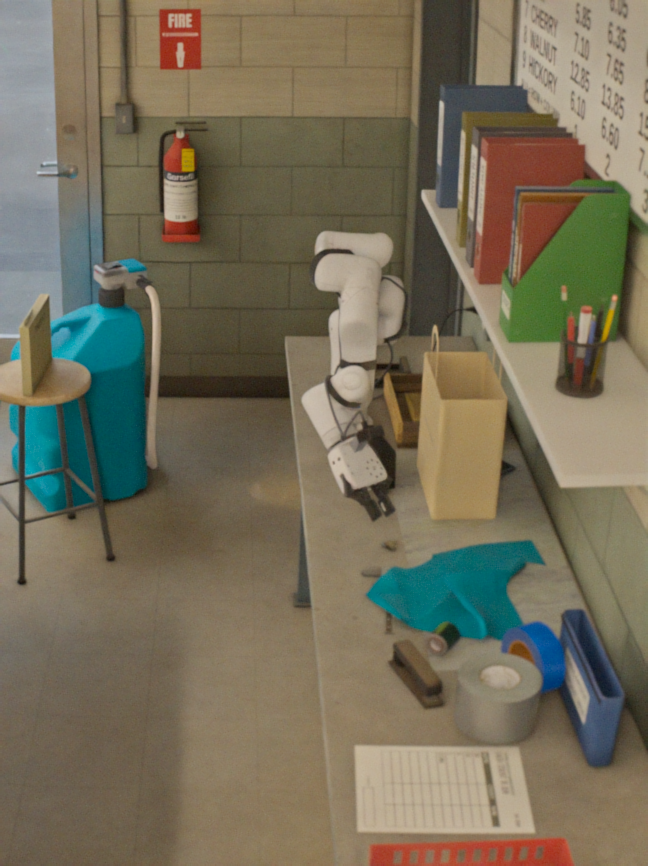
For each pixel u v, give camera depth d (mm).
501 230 2598
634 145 2234
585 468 1884
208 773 3366
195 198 5244
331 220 5359
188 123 5167
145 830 3159
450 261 5051
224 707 3638
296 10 5097
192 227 5266
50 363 4377
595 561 2497
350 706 2262
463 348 3798
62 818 3204
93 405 4638
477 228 2647
